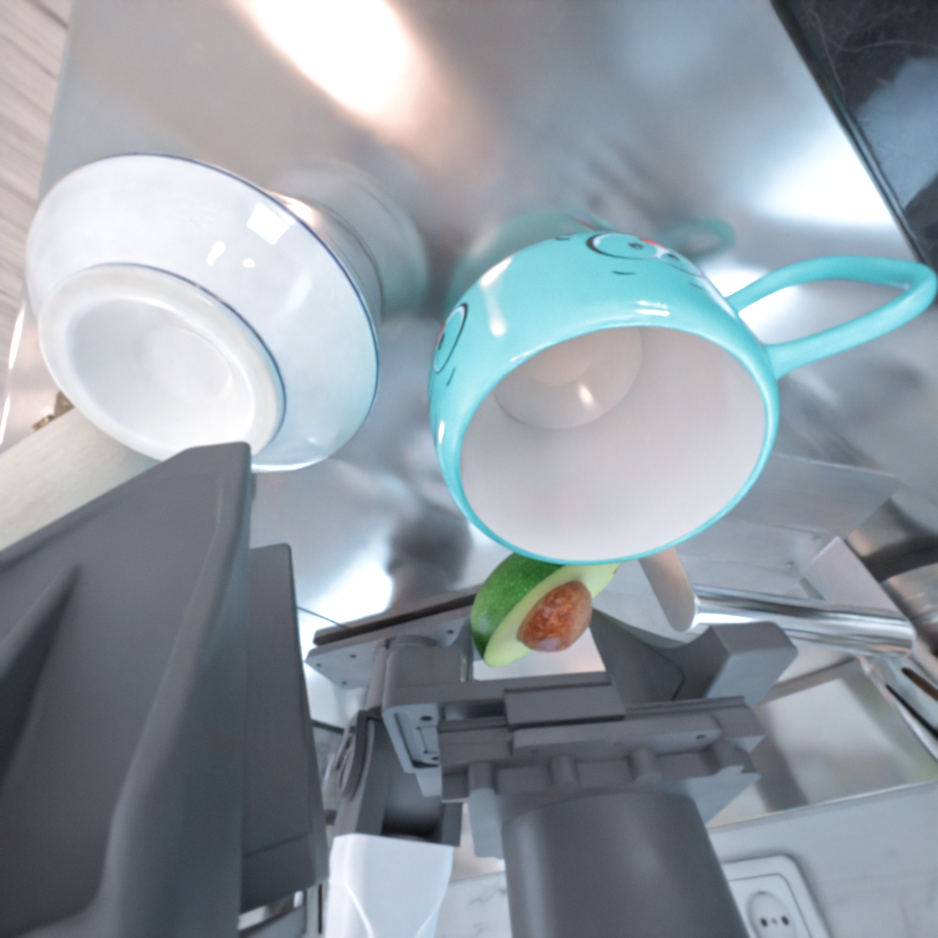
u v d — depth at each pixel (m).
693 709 0.111
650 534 0.170
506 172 0.177
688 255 0.196
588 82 0.160
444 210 0.186
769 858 0.398
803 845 0.393
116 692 0.054
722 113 0.165
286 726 0.094
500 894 0.591
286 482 0.285
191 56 0.157
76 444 0.155
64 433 0.157
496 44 0.154
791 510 0.288
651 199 0.182
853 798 0.369
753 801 0.419
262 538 0.319
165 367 0.133
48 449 0.149
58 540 0.068
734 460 0.151
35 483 0.139
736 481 0.148
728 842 0.434
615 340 0.209
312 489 0.288
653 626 0.382
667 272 0.122
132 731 0.051
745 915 0.390
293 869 0.080
